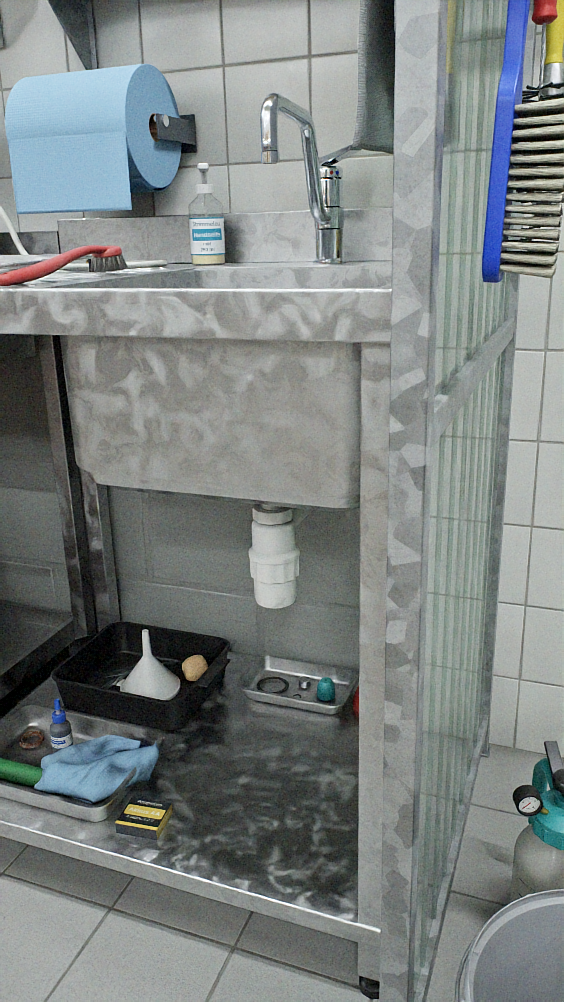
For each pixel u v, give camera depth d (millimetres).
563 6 840
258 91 1308
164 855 1122
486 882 1212
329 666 1531
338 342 810
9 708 1692
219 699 1488
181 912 1175
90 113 1200
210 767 1302
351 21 1225
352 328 752
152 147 1259
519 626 1433
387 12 732
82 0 1344
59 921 1166
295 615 1599
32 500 1756
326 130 1288
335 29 1237
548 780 1079
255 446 881
